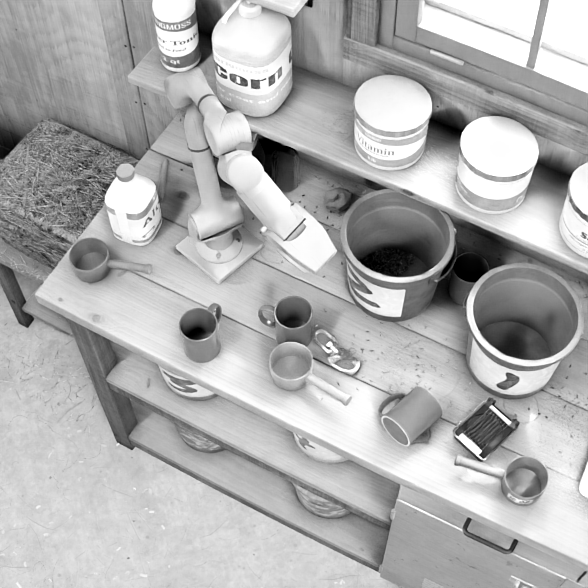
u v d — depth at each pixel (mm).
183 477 3030
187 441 2931
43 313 3200
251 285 2319
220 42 2040
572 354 2212
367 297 2202
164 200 2448
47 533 2935
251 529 2942
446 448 2101
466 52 1974
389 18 2006
